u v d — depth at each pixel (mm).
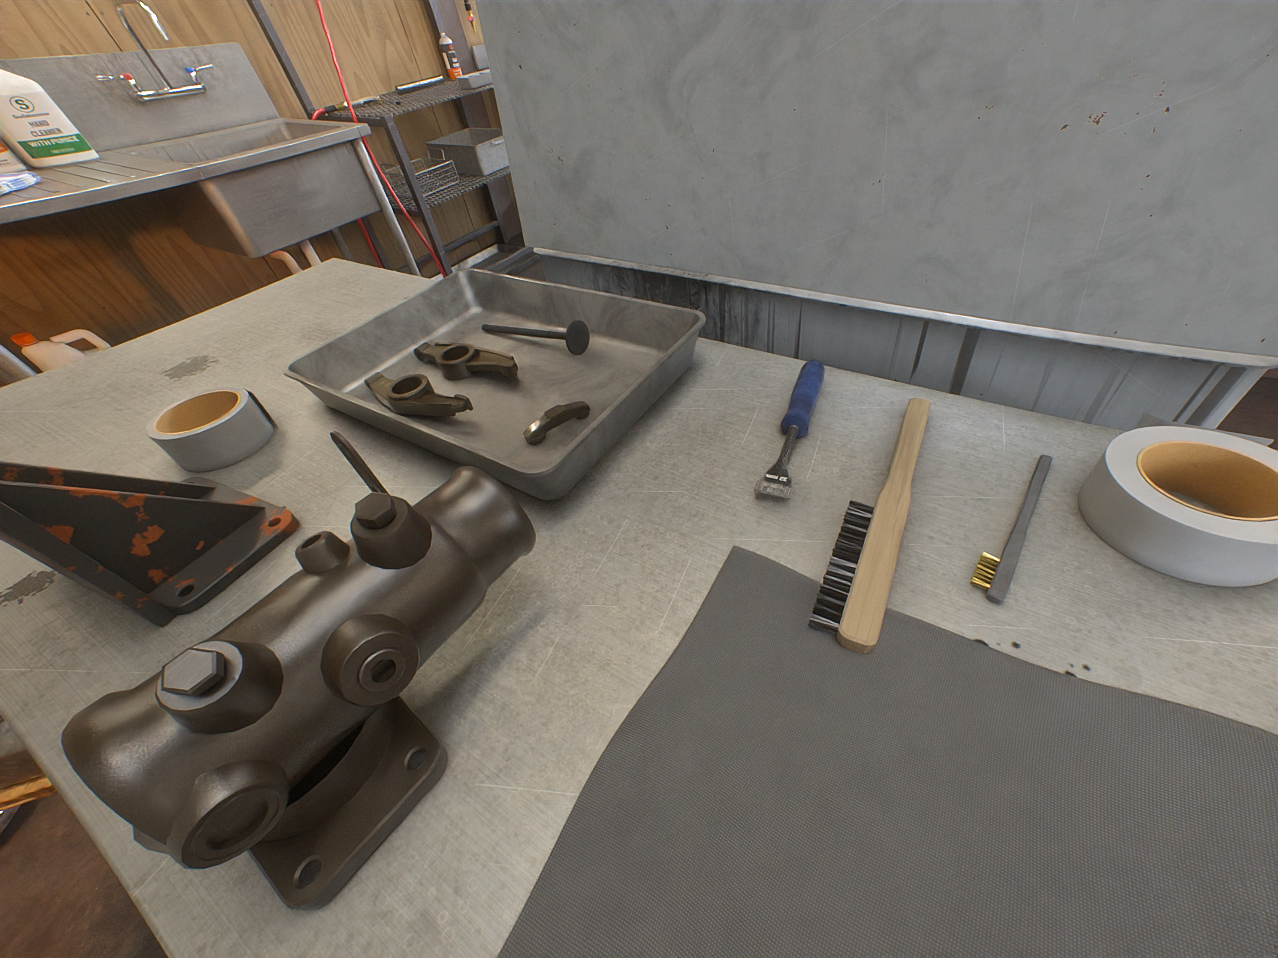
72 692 413
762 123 595
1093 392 580
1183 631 357
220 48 2222
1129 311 515
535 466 538
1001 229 532
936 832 291
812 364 576
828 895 276
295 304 907
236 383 730
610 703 360
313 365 648
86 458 633
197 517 473
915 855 285
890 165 552
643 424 573
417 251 3172
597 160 729
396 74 2803
